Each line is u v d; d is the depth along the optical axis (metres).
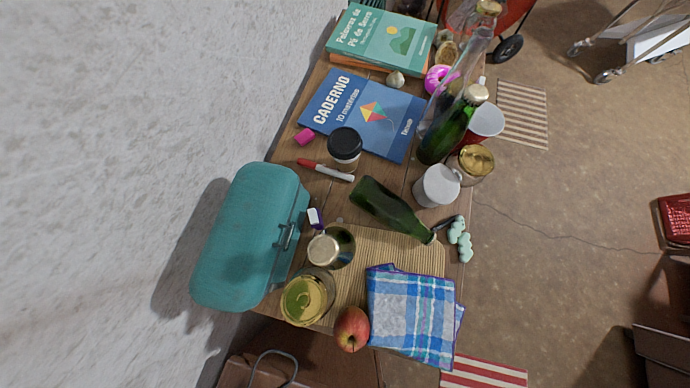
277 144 0.465
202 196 0.296
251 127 0.362
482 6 0.431
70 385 0.194
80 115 0.157
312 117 0.430
